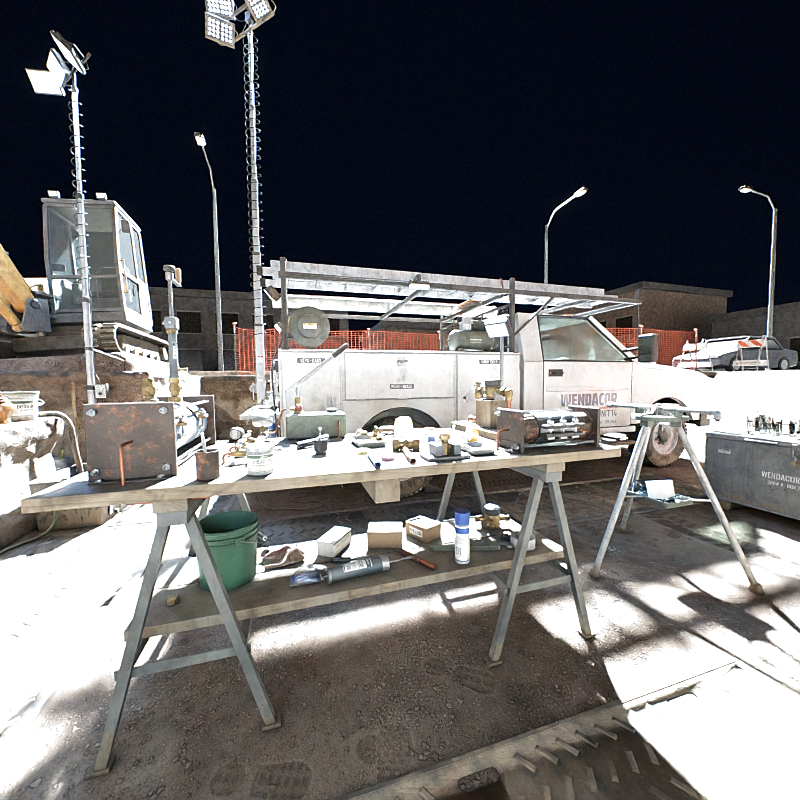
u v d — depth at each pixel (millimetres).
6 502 2555
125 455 1044
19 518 2619
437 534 1773
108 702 1236
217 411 7724
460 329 3717
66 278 5234
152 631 1142
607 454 1433
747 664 1367
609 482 3837
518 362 3678
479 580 1990
